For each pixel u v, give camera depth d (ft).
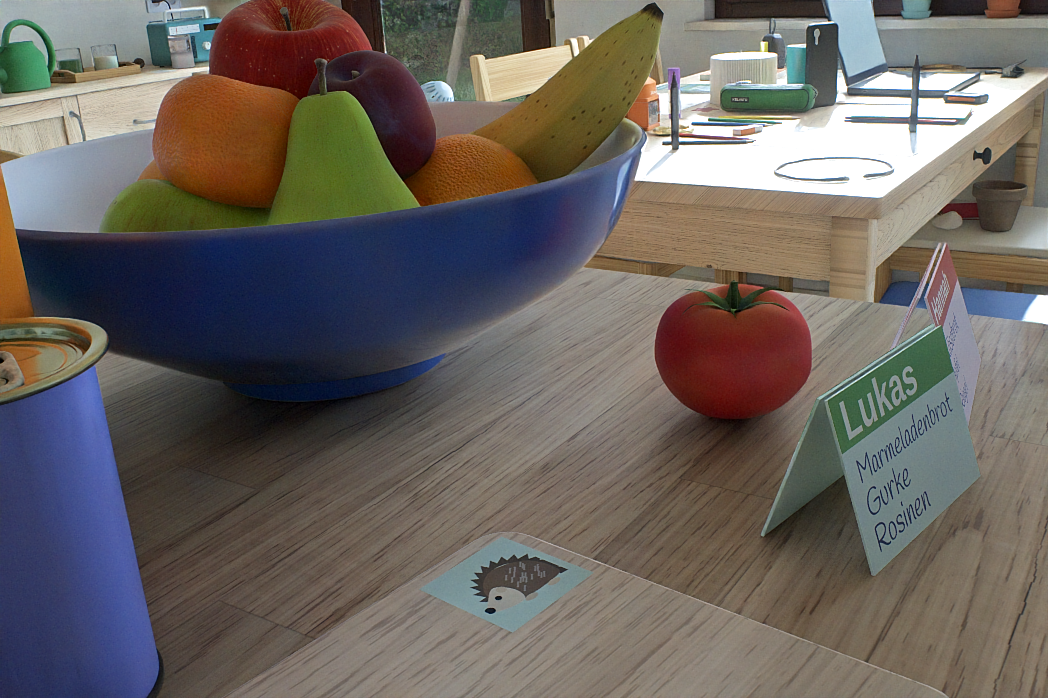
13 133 10.167
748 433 1.277
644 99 6.784
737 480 1.168
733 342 1.223
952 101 7.297
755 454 1.224
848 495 1.121
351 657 0.865
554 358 1.552
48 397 0.740
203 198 1.338
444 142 1.480
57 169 1.653
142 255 1.078
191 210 1.322
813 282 10.747
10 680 0.770
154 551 1.095
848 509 1.094
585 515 1.115
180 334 1.151
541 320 1.716
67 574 0.772
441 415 1.382
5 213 0.939
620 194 1.350
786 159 5.722
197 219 1.319
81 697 0.800
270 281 1.096
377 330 1.184
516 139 1.580
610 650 0.854
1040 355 1.452
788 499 1.053
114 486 0.819
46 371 0.773
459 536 1.090
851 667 0.815
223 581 1.034
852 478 0.970
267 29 1.458
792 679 0.807
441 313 1.204
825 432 1.029
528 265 1.232
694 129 6.696
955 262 7.557
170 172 1.320
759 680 0.808
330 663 0.859
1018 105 7.407
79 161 1.696
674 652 0.847
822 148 5.942
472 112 1.883
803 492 1.080
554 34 11.676
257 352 1.183
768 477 1.170
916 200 5.826
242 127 1.282
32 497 0.742
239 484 1.229
